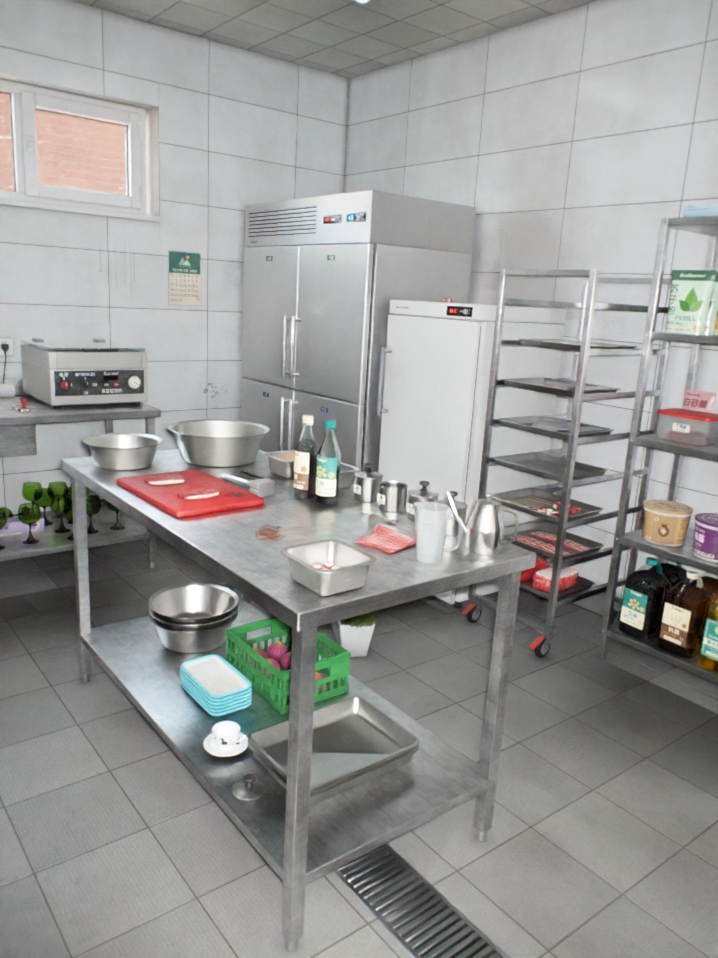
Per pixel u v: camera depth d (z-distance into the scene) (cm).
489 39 382.1
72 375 354.5
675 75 308.4
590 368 355.5
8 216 372.9
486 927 178.2
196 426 278.7
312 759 202.4
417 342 352.7
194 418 460.6
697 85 301.8
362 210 359.5
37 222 381.6
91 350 354.1
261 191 453.7
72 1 368.8
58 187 391.5
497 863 198.8
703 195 304.6
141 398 378.1
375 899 184.6
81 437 420.4
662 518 292.7
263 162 450.3
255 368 454.7
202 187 430.6
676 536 293.9
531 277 377.1
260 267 437.7
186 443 255.3
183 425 274.0
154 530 196.9
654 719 273.8
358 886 189.3
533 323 344.9
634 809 223.6
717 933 180.3
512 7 345.8
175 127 413.4
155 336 433.5
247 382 464.2
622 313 339.1
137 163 413.3
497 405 342.3
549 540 338.6
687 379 314.1
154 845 198.3
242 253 455.3
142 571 387.4
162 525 192.5
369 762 202.5
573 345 299.7
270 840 174.5
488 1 340.5
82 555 264.1
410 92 431.0
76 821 205.5
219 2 359.9
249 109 437.3
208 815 210.7
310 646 150.3
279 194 461.6
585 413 360.4
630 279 327.2
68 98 386.9
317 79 459.7
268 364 442.2
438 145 418.1
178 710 226.0
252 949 168.6
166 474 236.9
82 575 265.8
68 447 417.2
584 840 209.3
